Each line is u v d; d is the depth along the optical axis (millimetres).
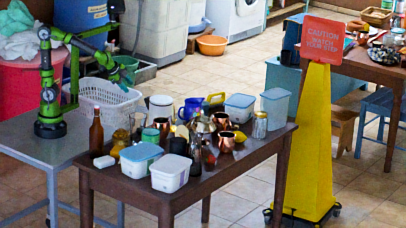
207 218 5014
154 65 7181
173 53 7526
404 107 5991
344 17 9790
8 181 5132
